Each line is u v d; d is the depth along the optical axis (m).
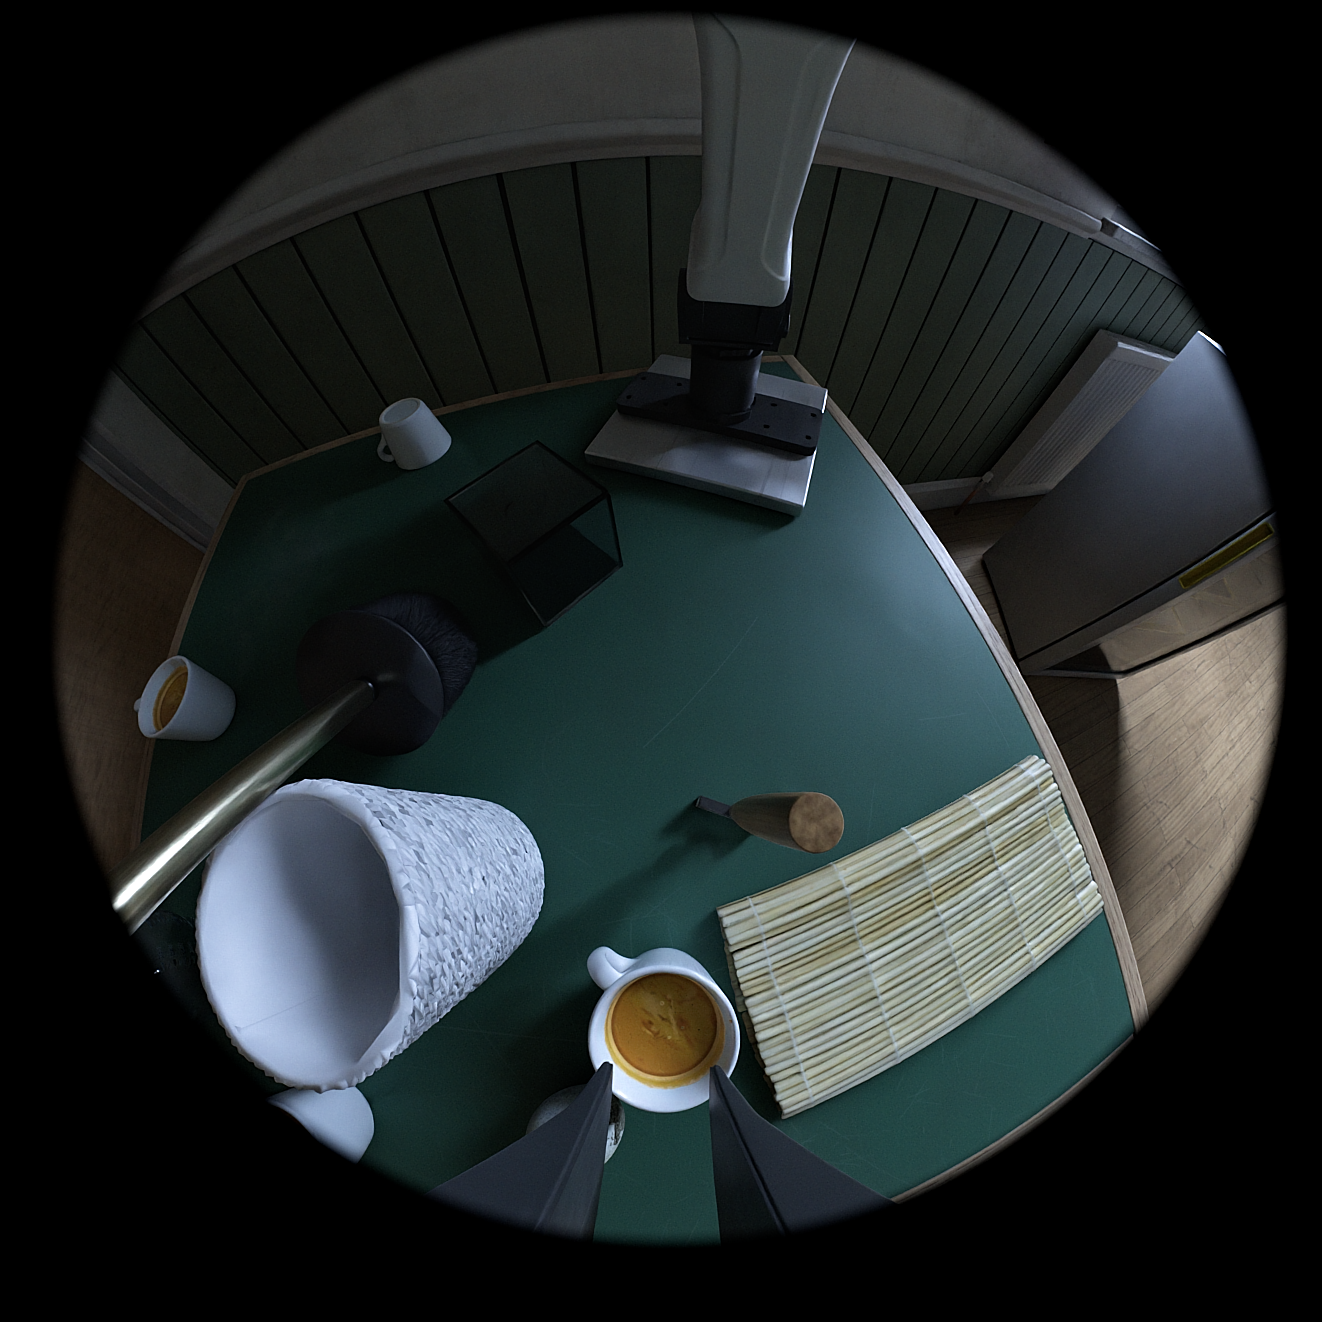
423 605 0.198
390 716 0.168
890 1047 0.141
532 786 0.215
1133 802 0.775
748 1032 0.154
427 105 0.242
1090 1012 0.138
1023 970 0.151
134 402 0.341
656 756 0.223
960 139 0.333
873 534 0.300
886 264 0.517
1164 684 0.932
